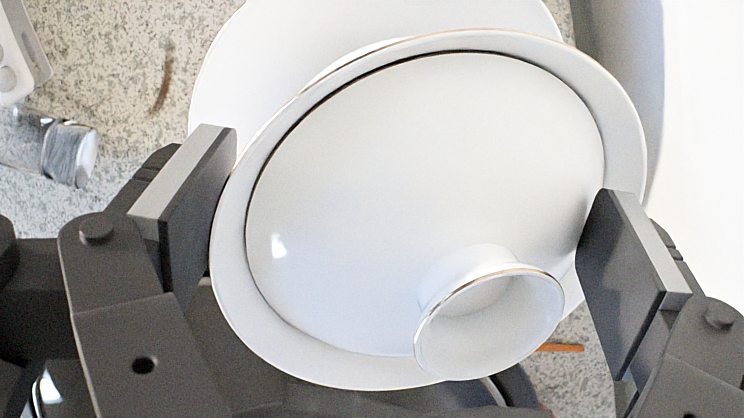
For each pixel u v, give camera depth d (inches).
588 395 21.14
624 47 13.70
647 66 12.57
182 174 3.54
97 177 14.33
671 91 11.63
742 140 9.17
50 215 14.55
